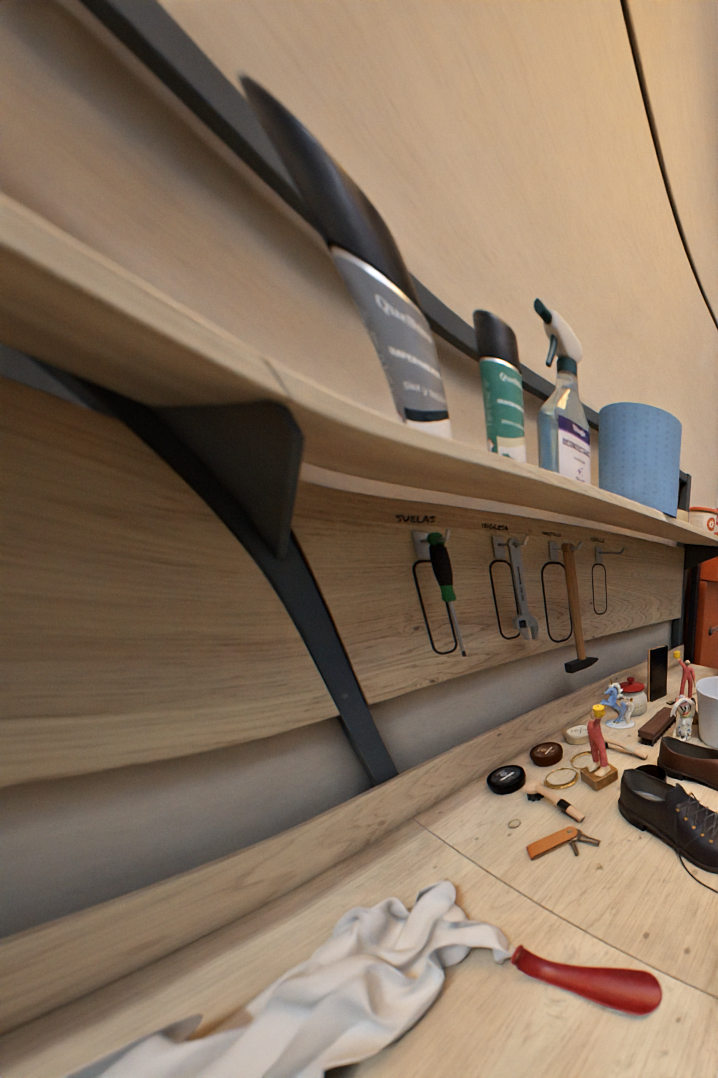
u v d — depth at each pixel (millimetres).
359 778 422
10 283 148
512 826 500
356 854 393
